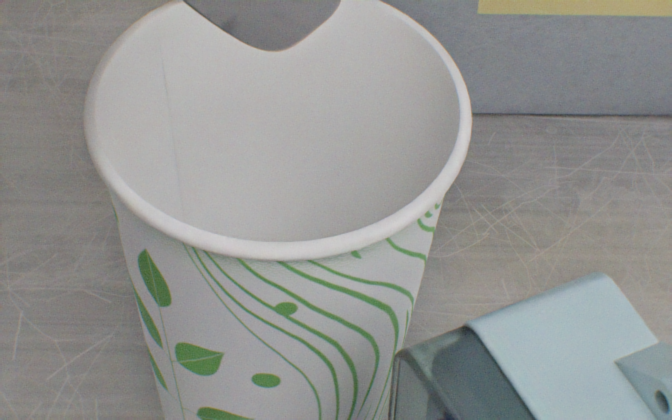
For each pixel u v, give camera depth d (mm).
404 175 428
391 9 409
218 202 451
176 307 393
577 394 347
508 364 351
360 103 429
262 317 384
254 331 388
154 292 396
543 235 513
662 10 504
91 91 389
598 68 524
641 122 544
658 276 505
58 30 563
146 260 388
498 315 359
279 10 287
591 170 530
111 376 477
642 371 343
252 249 362
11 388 473
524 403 346
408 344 487
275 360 397
